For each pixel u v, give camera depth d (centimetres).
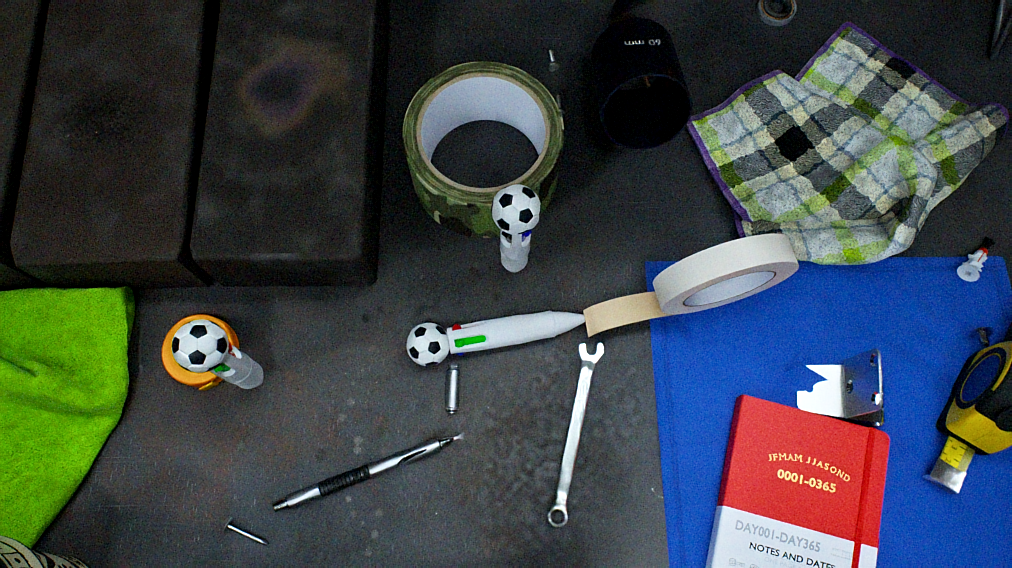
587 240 58.0
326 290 56.7
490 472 52.9
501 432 53.7
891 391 54.7
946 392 54.7
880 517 50.5
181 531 51.6
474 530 51.8
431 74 62.2
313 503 52.2
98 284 54.8
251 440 53.4
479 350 54.3
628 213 58.7
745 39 63.4
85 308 53.3
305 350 55.3
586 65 62.6
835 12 64.3
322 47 55.4
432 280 57.0
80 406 50.7
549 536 51.7
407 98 61.5
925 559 51.4
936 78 62.5
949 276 57.4
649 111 55.8
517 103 57.1
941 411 54.3
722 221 58.6
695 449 53.3
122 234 51.0
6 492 51.3
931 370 55.2
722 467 53.0
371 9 56.5
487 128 60.8
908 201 53.8
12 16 56.0
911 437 53.7
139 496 52.2
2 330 53.2
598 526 51.9
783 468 51.4
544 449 53.4
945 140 57.7
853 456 51.6
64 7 56.2
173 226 51.2
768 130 58.4
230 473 52.7
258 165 52.6
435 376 54.9
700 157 60.2
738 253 47.8
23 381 49.1
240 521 51.8
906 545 51.6
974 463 53.3
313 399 54.3
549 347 55.6
